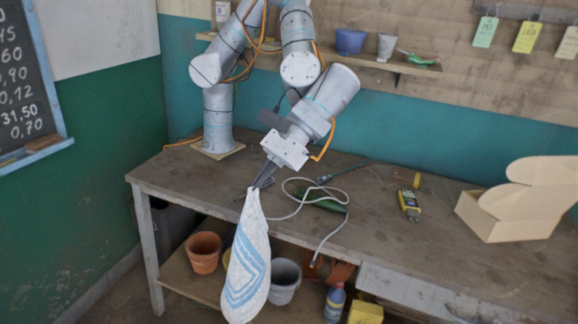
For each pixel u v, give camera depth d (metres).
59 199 1.344
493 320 0.910
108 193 1.592
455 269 0.945
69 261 1.469
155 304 1.595
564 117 1.159
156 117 1.790
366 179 1.339
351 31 1.246
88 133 1.400
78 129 1.349
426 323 1.419
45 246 1.335
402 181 1.335
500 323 0.904
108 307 1.654
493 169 1.347
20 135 1.124
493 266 0.967
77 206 1.438
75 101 1.305
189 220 1.885
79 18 1.237
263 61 1.491
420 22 1.198
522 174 0.904
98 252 1.624
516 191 0.936
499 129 1.275
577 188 0.951
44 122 1.193
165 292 1.757
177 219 1.746
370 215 1.133
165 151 1.409
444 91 1.267
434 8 1.164
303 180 1.295
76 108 1.317
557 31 1.066
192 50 1.633
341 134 1.531
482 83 1.208
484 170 1.362
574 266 0.993
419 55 1.246
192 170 1.294
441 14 1.163
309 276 1.592
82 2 1.233
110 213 1.637
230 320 0.913
